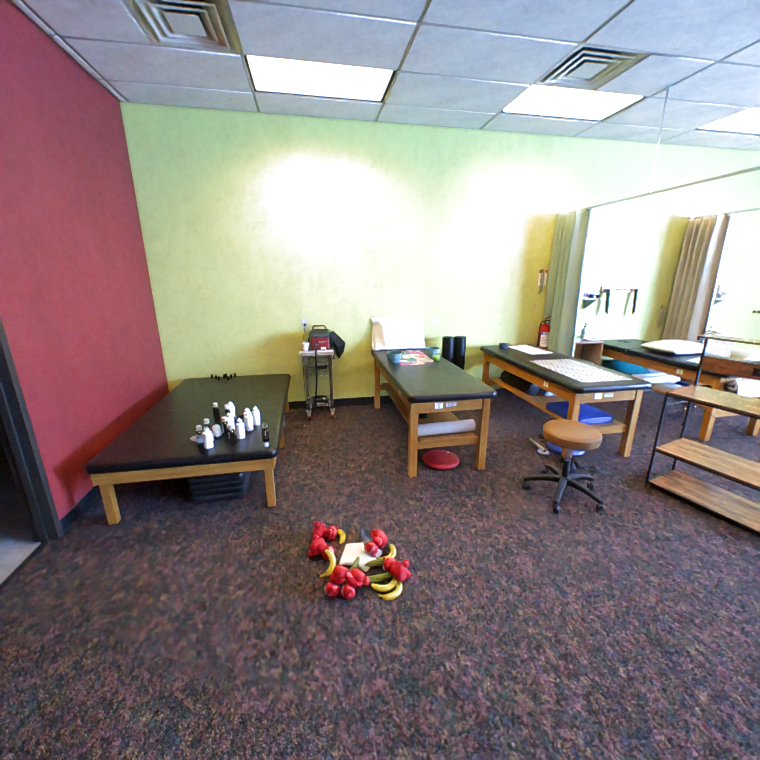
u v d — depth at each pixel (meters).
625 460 3.395
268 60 2.976
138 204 3.787
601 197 4.713
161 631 1.775
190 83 3.181
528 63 2.882
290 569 2.146
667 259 5.143
